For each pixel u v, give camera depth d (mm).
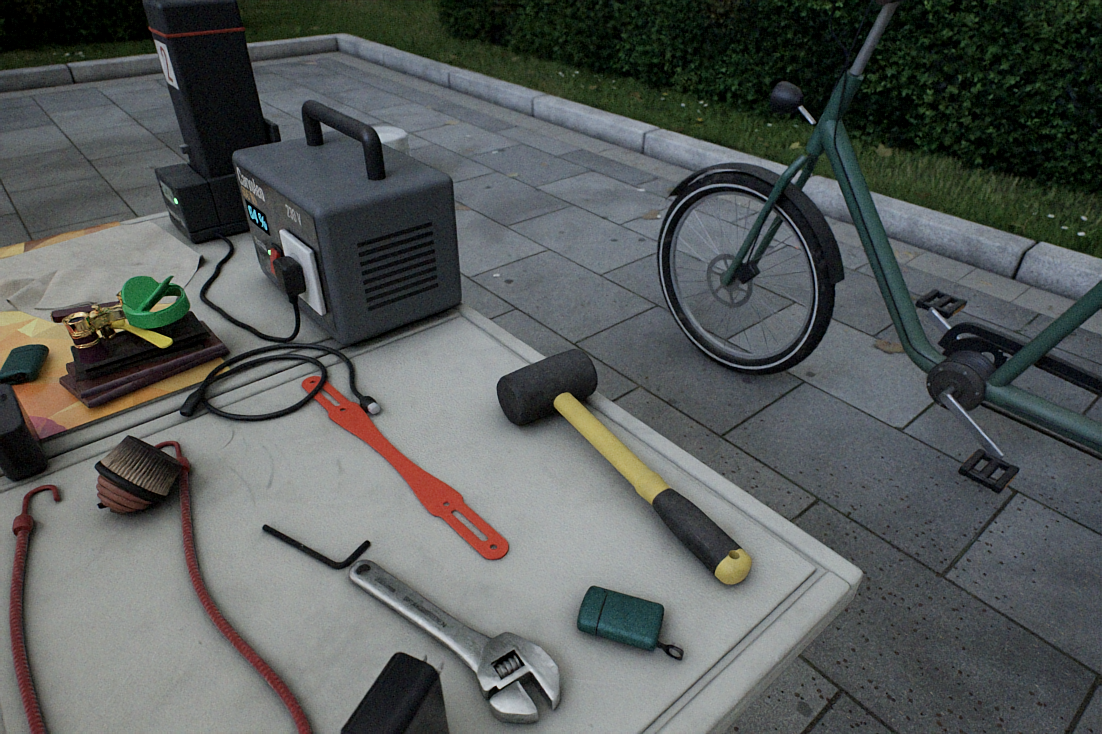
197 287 988
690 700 493
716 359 2113
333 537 609
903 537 1569
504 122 4348
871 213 1584
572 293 2507
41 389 783
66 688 492
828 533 1577
